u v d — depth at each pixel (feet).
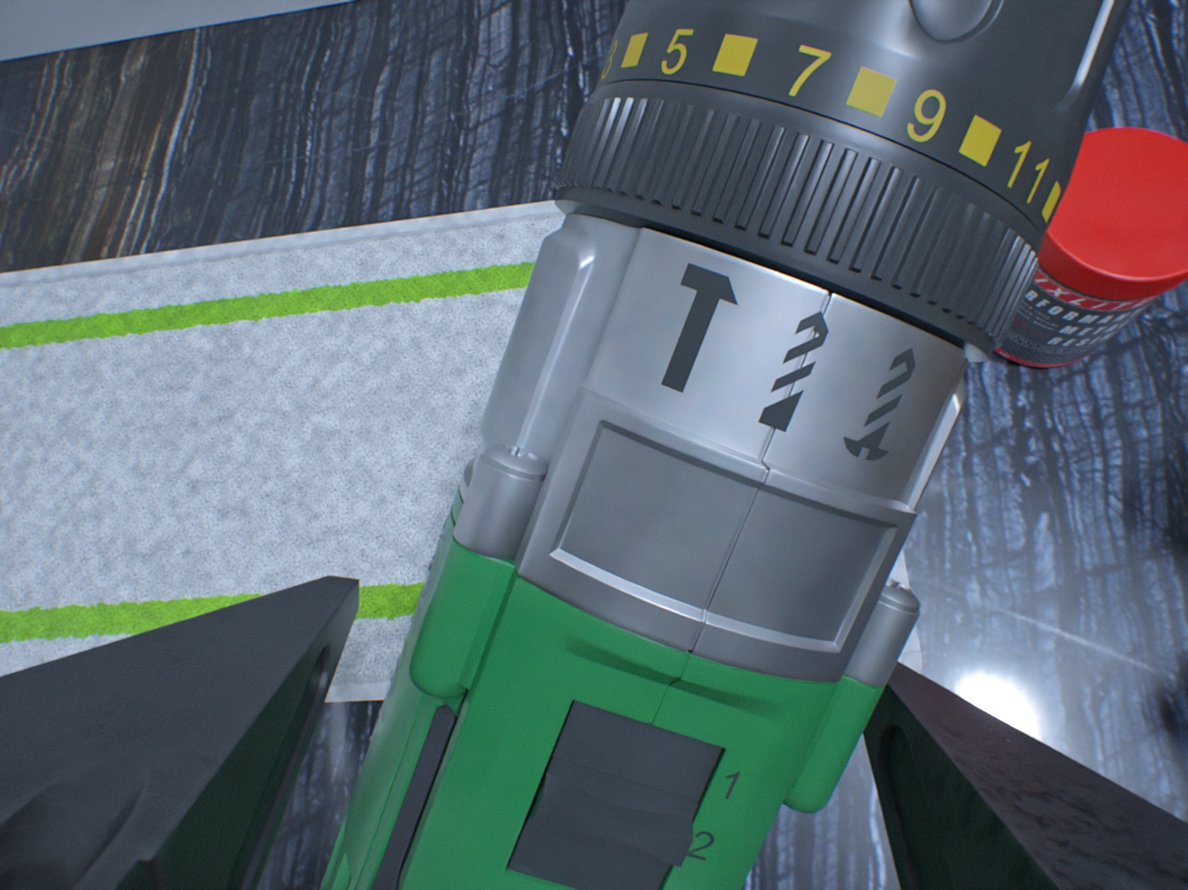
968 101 0.216
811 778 0.274
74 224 1.696
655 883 0.267
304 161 1.656
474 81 1.657
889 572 0.250
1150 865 0.220
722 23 0.228
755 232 0.225
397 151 1.628
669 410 0.237
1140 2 1.479
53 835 0.174
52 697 0.211
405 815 0.291
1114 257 1.005
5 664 1.380
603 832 0.251
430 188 1.586
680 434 0.226
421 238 1.534
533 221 1.508
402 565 1.329
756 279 0.227
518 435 0.271
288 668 0.247
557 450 0.246
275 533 1.382
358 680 1.279
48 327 1.601
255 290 1.553
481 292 1.476
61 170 1.752
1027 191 0.236
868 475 0.246
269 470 1.423
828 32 0.215
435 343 1.456
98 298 1.605
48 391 1.550
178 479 1.445
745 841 0.265
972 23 0.215
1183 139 1.379
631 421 0.230
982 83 0.216
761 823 0.266
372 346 1.473
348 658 1.293
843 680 0.266
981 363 1.306
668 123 0.235
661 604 0.235
